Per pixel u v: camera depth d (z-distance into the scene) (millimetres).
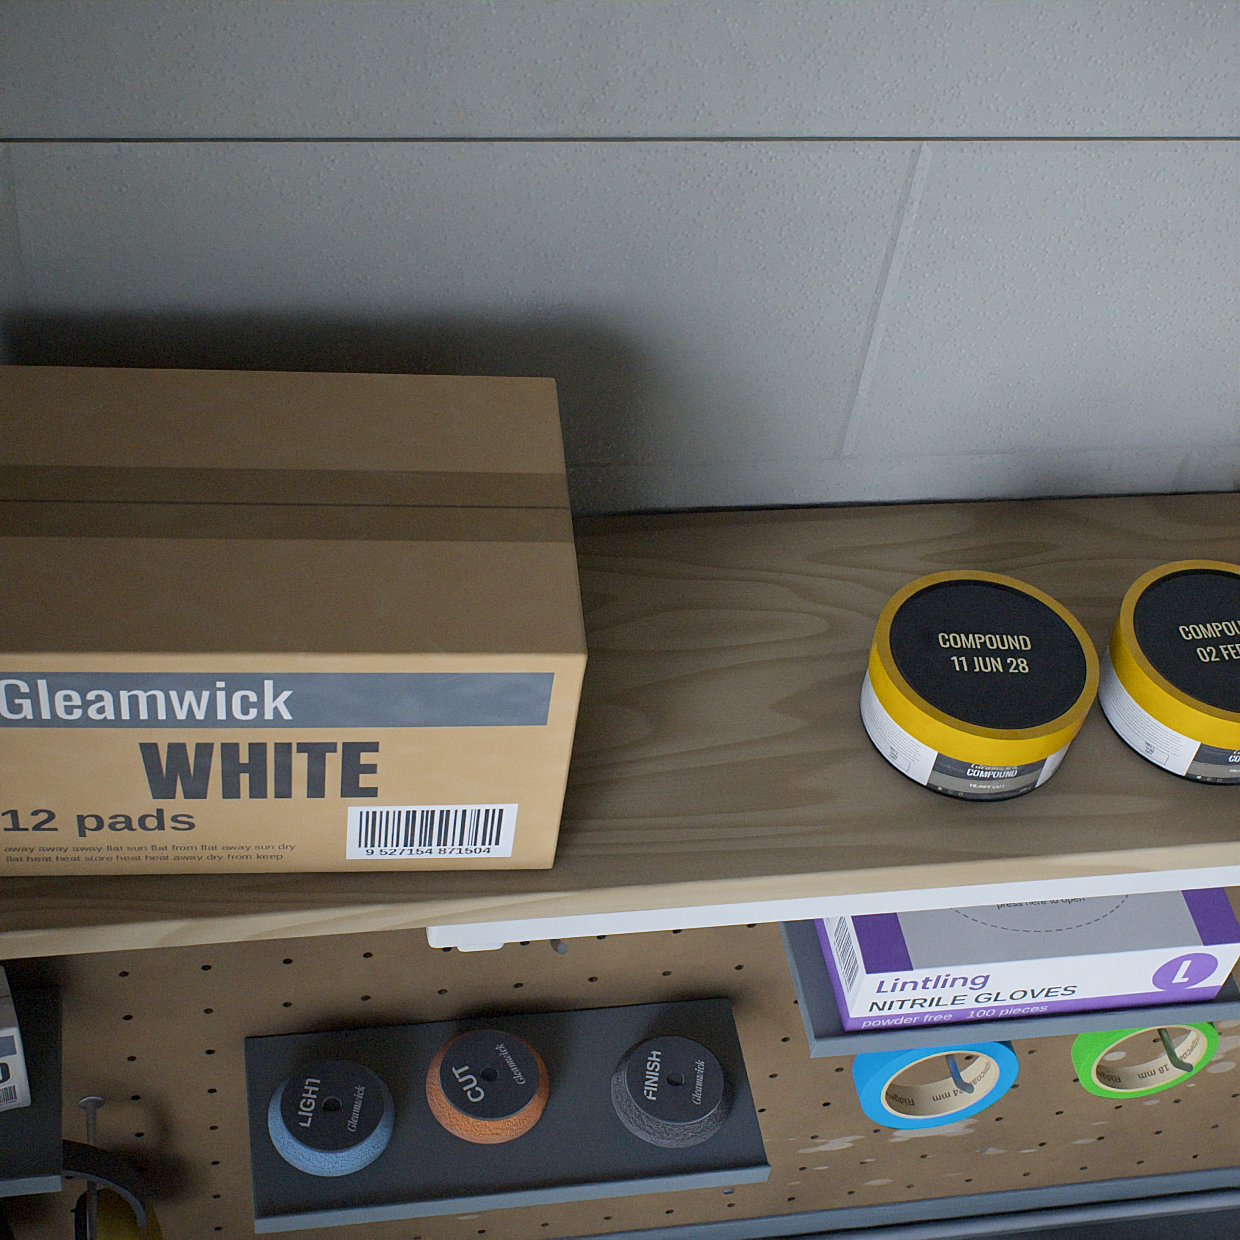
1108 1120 1730
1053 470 1177
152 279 976
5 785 891
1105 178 1027
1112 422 1156
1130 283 1082
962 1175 1761
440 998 1422
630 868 983
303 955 1357
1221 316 1110
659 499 1141
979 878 1020
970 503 1175
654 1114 1386
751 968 1461
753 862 994
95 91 897
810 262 1036
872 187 1008
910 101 973
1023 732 997
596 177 976
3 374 935
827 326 1068
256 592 867
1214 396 1155
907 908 1057
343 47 902
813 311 1059
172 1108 1469
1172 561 1164
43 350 996
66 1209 1548
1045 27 955
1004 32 953
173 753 885
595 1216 1702
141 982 1349
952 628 1039
